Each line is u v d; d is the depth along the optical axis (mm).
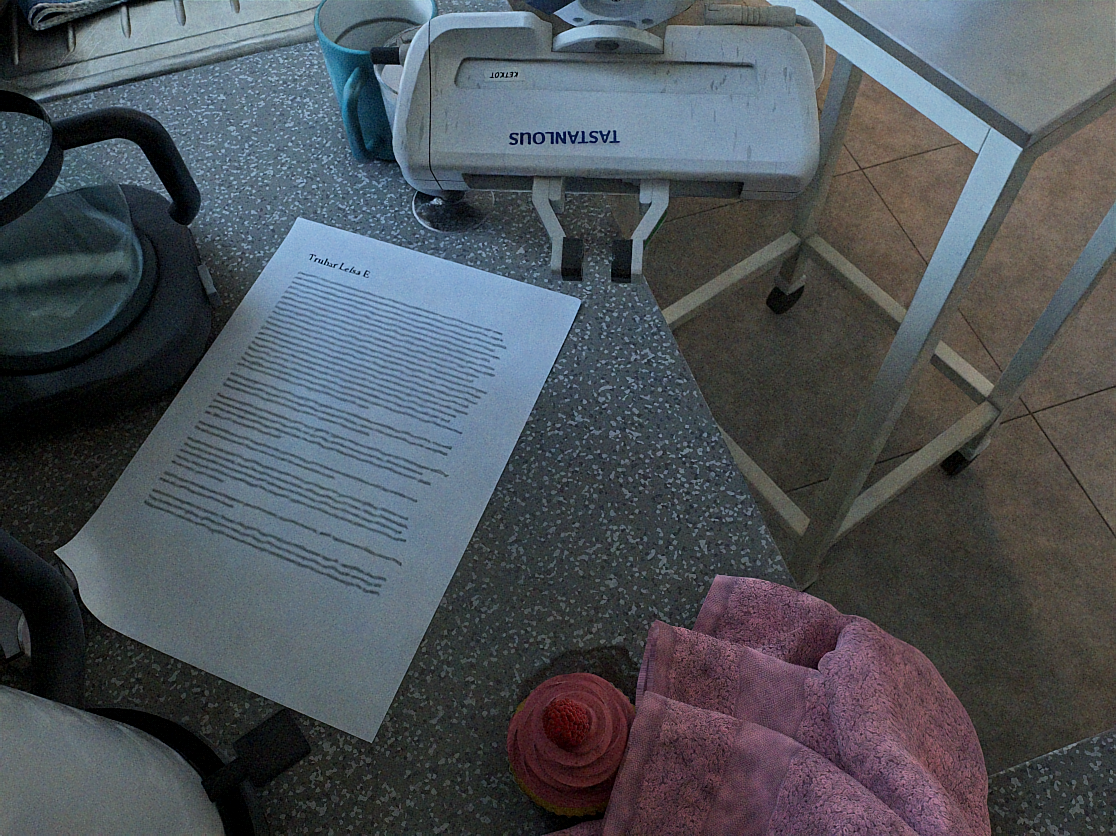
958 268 798
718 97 450
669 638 465
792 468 1589
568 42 450
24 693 360
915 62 722
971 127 713
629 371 601
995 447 1599
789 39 450
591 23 503
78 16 800
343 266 650
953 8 743
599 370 602
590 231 662
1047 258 1805
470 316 626
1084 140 1963
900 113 2015
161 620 524
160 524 554
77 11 797
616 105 454
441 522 550
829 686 445
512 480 564
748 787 438
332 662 510
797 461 1595
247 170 701
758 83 451
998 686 1396
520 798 473
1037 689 1392
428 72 459
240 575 537
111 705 479
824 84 2067
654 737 436
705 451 570
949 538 1517
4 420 557
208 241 666
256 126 725
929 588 1476
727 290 1538
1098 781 469
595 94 455
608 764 431
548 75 460
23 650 483
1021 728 1364
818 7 776
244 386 602
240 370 608
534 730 436
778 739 439
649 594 525
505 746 460
